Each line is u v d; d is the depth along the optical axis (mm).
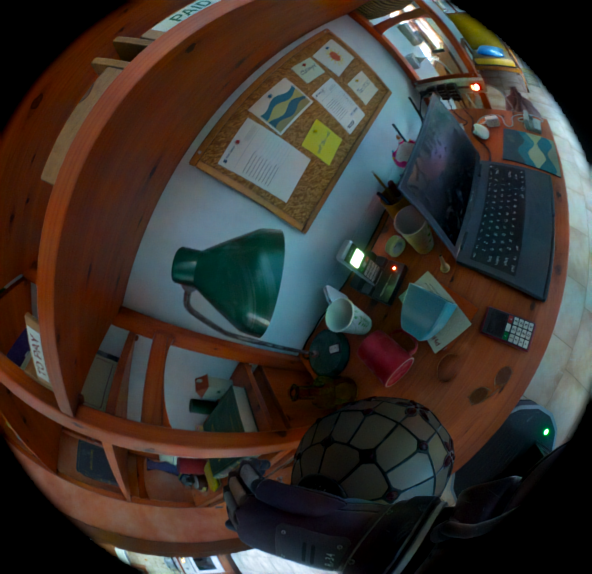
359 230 557
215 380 488
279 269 172
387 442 115
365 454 111
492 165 249
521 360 152
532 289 159
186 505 381
